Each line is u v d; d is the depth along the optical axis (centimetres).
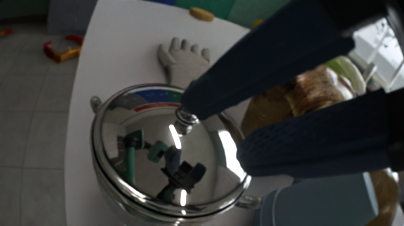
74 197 15.0
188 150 9.7
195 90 6.1
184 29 53.8
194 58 37.3
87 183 16.6
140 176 8.7
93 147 9.5
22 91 101.2
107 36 36.5
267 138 7.1
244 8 259.6
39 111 99.0
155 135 9.6
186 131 10.2
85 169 17.4
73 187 15.6
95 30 36.8
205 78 5.7
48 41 148.8
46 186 74.3
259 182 24.7
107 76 27.9
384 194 16.2
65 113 107.3
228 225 19.0
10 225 51.0
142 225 10.2
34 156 80.4
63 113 106.6
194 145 10.0
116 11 48.5
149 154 9.1
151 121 10.1
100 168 8.8
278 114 23.2
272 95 23.8
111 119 10.2
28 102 98.7
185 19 61.9
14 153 74.5
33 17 159.3
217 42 55.4
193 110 6.7
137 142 9.3
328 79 21.5
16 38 133.3
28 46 132.9
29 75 112.8
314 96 19.6
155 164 9.0
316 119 5.5
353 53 210.0
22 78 107.8
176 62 33.3
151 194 8.5
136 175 8.7
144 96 11.6
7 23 141.1
